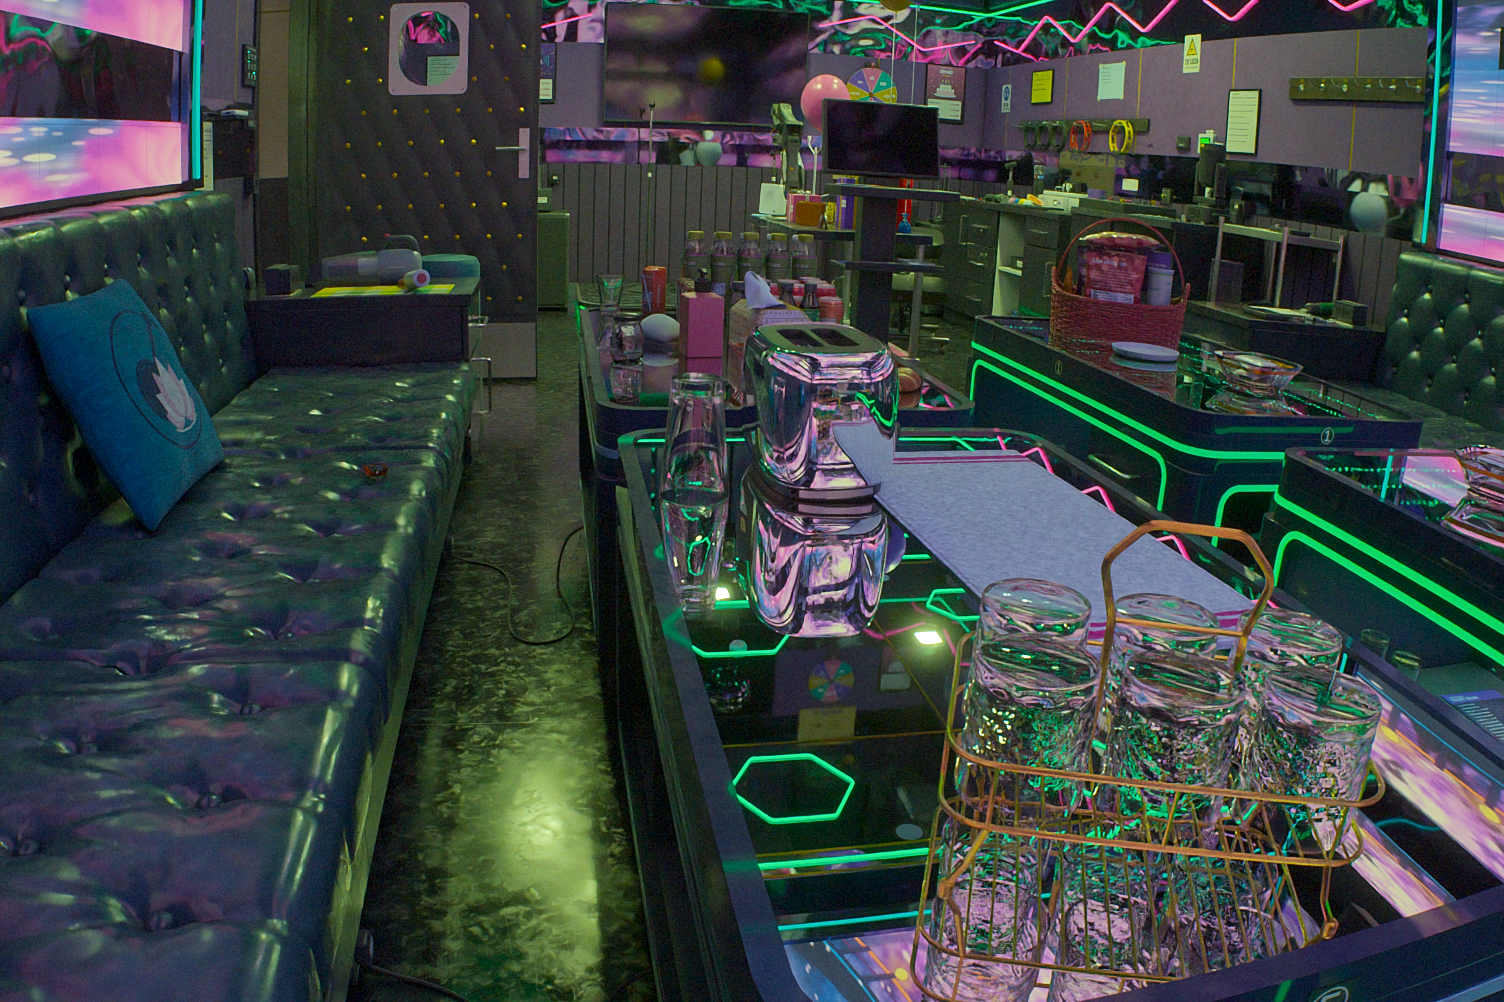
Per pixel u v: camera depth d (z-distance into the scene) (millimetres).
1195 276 4446
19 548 1424
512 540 2824
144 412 1617
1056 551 1160
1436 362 3222
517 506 3093
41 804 873
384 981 1260
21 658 1156
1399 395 3327
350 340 2913
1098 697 640
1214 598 1042
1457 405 3125
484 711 1955
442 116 4286
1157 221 4453
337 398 2500
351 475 1908
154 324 1785
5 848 829
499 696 2014
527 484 3298
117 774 936
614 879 1507
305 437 2148
